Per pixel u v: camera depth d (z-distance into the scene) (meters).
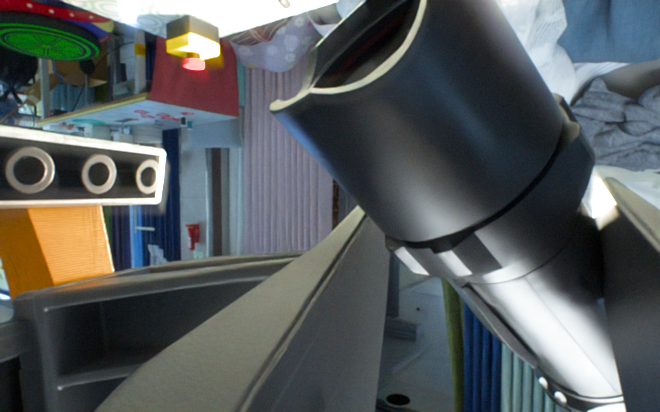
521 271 0.078
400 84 0.055
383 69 0.056
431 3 0.052
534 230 0.068
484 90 0.058
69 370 0.112
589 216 0.083
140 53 2.059
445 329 3.874
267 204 2.523
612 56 0.934
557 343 0.091
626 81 0.989
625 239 0.072
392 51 0.084
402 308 4.594
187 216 2.992
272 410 0.052
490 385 1.852
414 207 0.067
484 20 0.057
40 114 4.155
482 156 0.061
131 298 0.121
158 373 0.054
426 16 0.052
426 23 0.053
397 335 3.655
